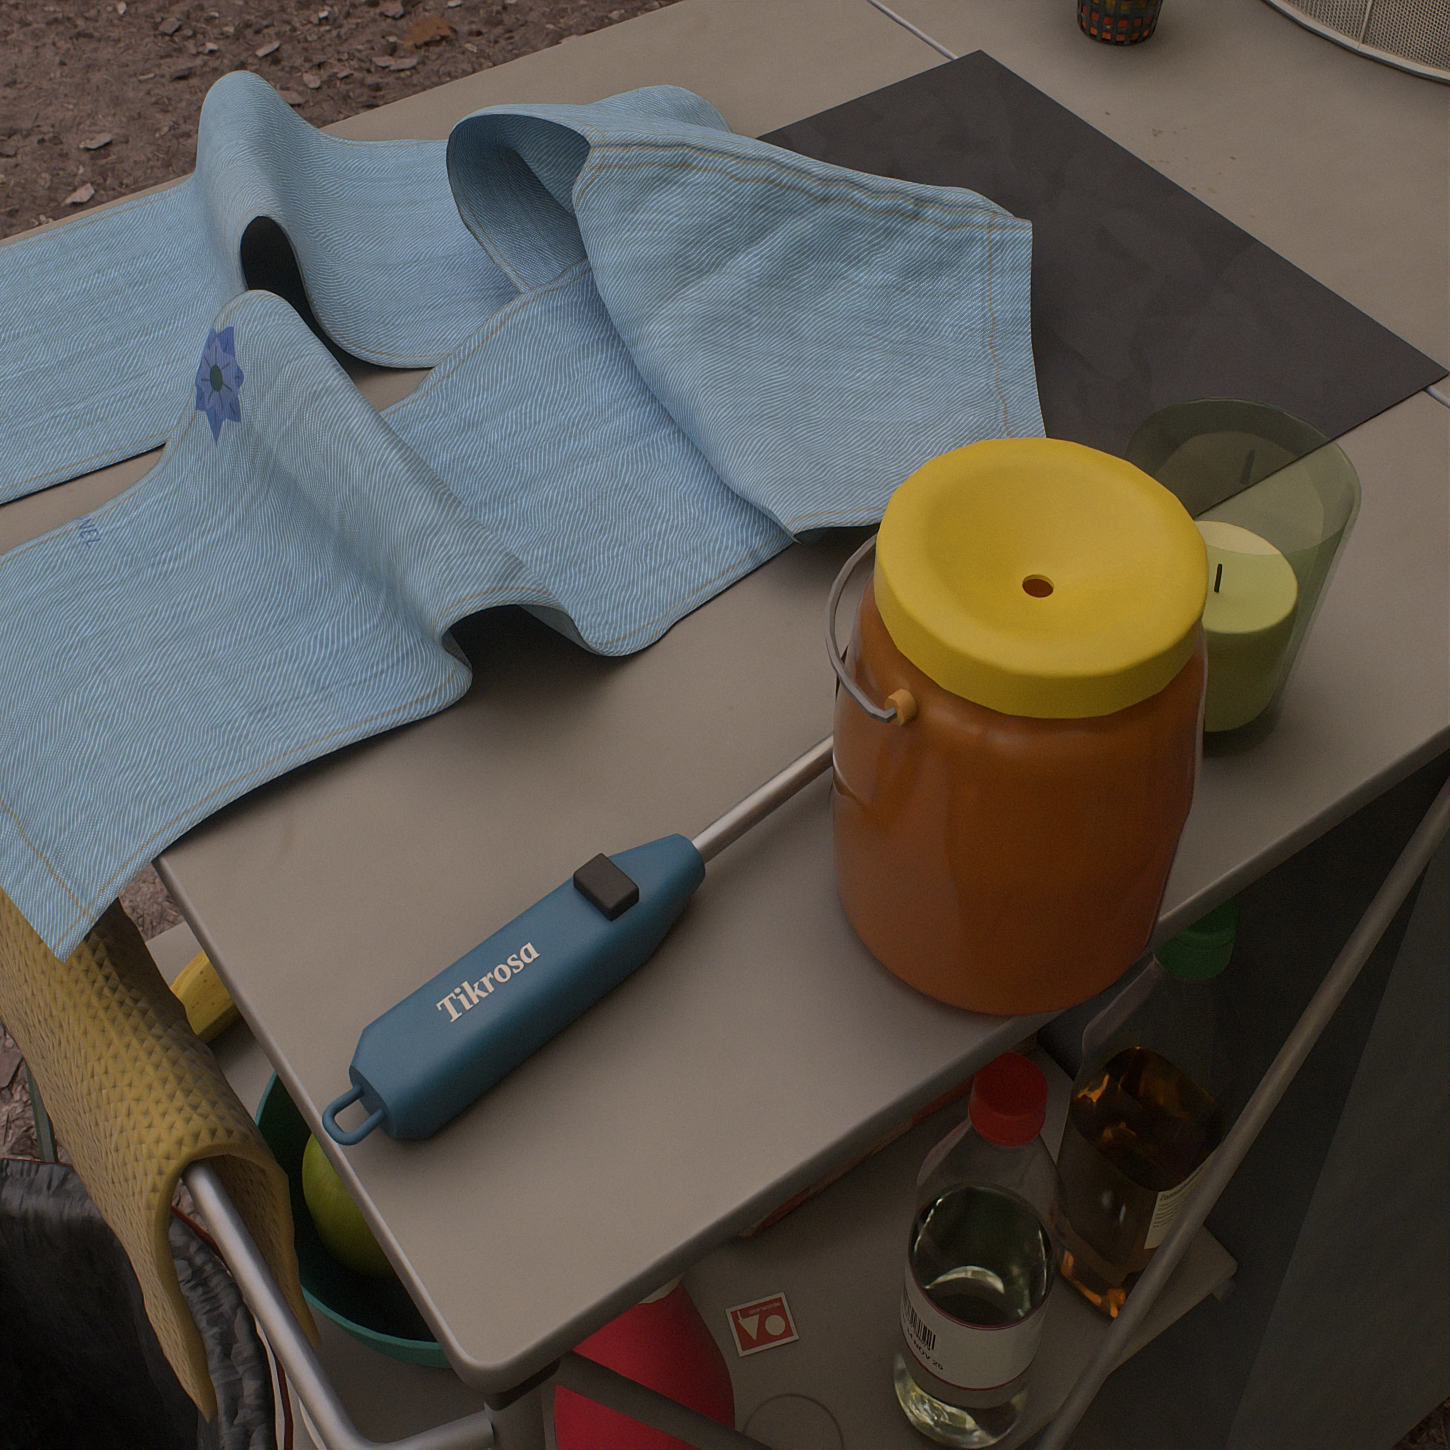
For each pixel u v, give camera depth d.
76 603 0.700
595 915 0.585
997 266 0.807
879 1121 0.572
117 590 0.706
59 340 0.805
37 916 0.636
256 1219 0.695
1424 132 0.936
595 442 0.767
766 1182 0.554
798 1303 0.960
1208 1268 0.976
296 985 0.596
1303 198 0.896
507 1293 0.530
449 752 0.661
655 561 0.722
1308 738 0.672
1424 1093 0.948
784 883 0.626
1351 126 0.939
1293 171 0.911
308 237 0.818
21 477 0.747
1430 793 0.757
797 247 0.789
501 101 0.941
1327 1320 1.061
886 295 0.796
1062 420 0.784
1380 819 0.786
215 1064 0.671
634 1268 0.536
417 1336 0.939
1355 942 0.757
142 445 0.762
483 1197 0.550
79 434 0.764
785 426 0.739
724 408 0.742
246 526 0.714
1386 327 0.831
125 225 0.860
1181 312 0.834
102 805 0.643
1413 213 0.889
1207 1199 0.803
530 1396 0.563
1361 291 0.848
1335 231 0.879
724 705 0.678
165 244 0.851
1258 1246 0.968
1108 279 0.849
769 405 0.746
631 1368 0.705
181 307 0.820
